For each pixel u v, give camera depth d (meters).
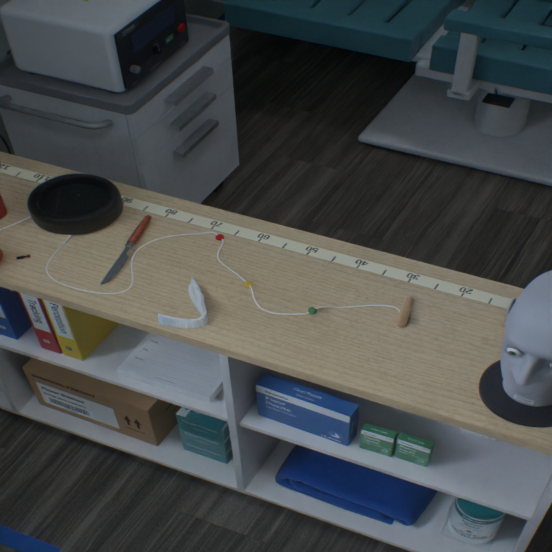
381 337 1.821
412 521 2.333
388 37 3.170
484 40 3.189
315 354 1.793
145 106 2.626
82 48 2.511
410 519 2.329
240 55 4.062
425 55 3.254
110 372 2.253
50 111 2.711
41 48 2.574
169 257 1.982
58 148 2.842
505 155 3.487
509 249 3.208
